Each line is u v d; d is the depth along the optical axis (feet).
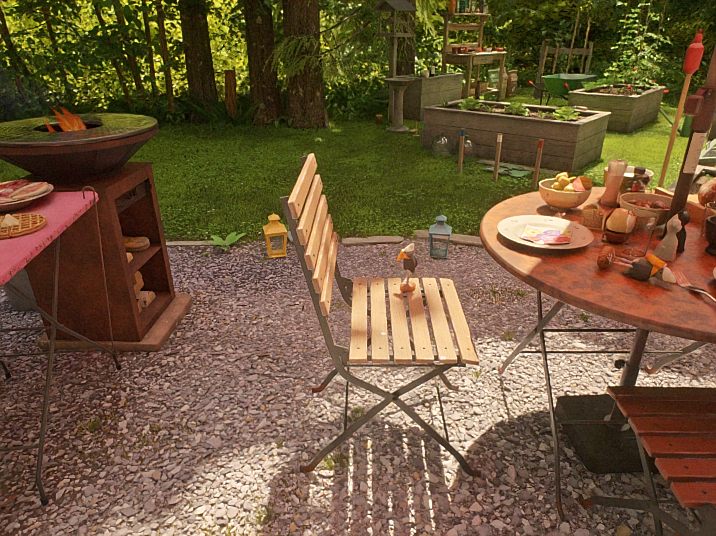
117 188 6.366
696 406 3.792
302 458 5.355
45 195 5.753
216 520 4.684
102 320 6.906
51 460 5.288
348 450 5.411
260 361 6.896
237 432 5.658
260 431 5.711
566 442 5.506
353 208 12.493
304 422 5.841
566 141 15.271
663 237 4.525
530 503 4.805
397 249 10.295
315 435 5.605
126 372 6.668
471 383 6.420
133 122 6.666
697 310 3.399
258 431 5.673
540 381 6.514
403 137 20.481
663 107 27.859
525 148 16.134
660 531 3.541
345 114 24.995
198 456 5.352
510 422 5.833
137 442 5.537
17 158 5.733
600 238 4.559
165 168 16.056
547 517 4.709
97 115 7.201
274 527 4.603
